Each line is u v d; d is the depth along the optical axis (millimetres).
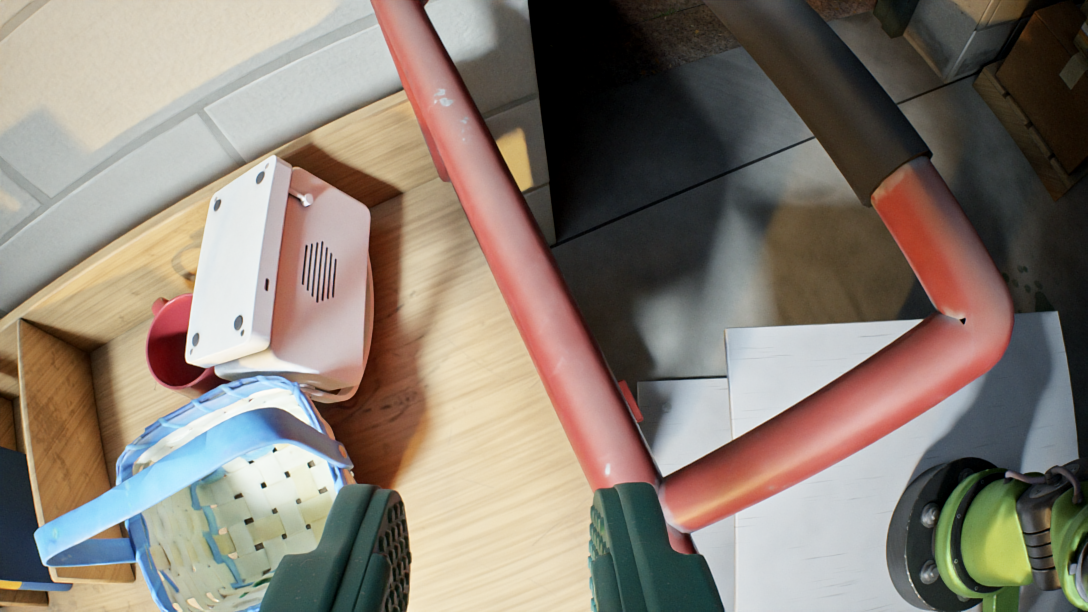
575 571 444
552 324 232
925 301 1090
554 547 453
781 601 520
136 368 541
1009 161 1188
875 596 506
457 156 266
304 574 80
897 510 527
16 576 378
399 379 513
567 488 469
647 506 99
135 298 519
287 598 75
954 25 1143
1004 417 551
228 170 660
